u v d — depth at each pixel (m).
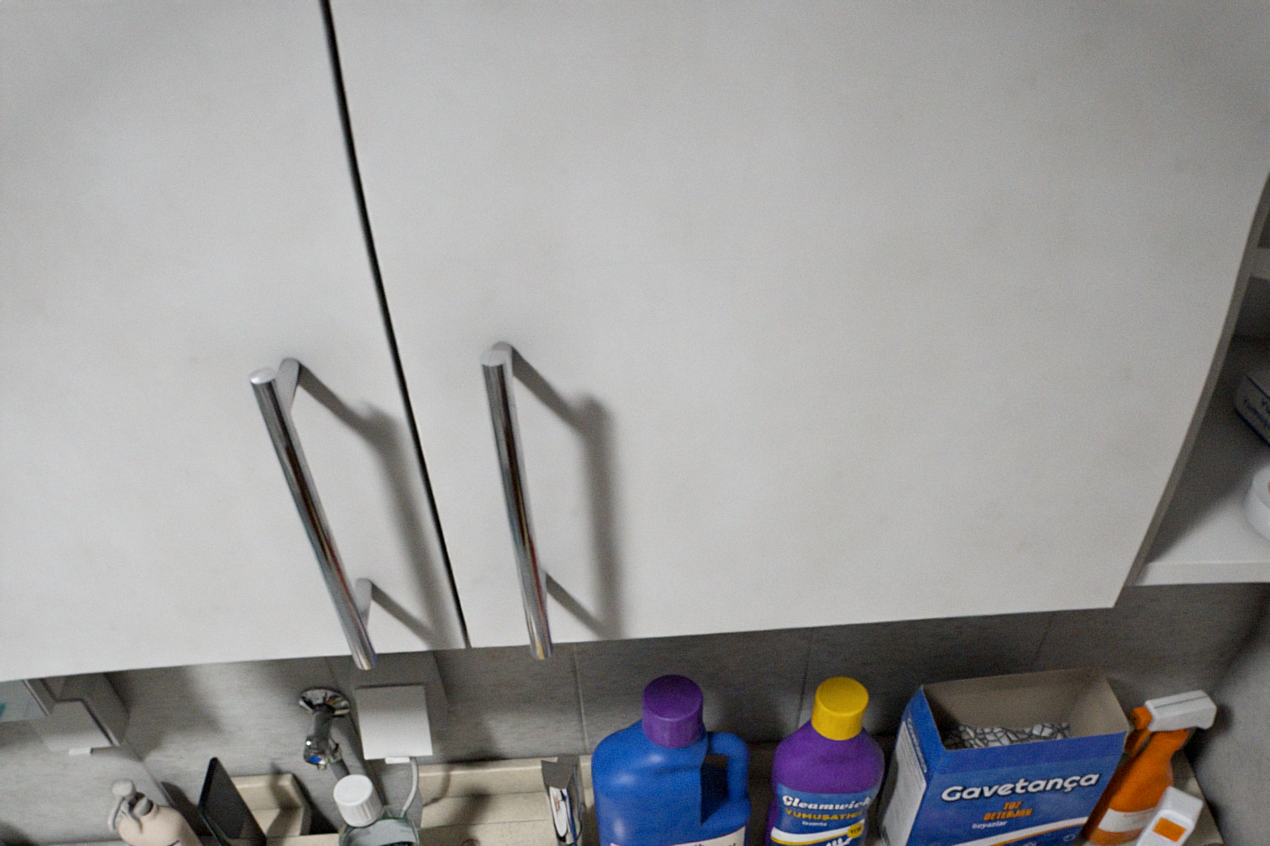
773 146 0.373
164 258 0.388
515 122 0.359
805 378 0.458
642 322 0.431
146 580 0.528
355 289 0.410
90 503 0.485
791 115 0.362
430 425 0.466
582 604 0.562
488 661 1.041
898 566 0.554
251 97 0.336
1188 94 0.346
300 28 0.317
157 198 0.365
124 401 0.441
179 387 0.439
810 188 0.387
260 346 0.427
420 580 0.541
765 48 0.339
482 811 1.191
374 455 0.477
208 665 1.022
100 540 0.504
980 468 0.504
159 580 0.529
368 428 0.465
